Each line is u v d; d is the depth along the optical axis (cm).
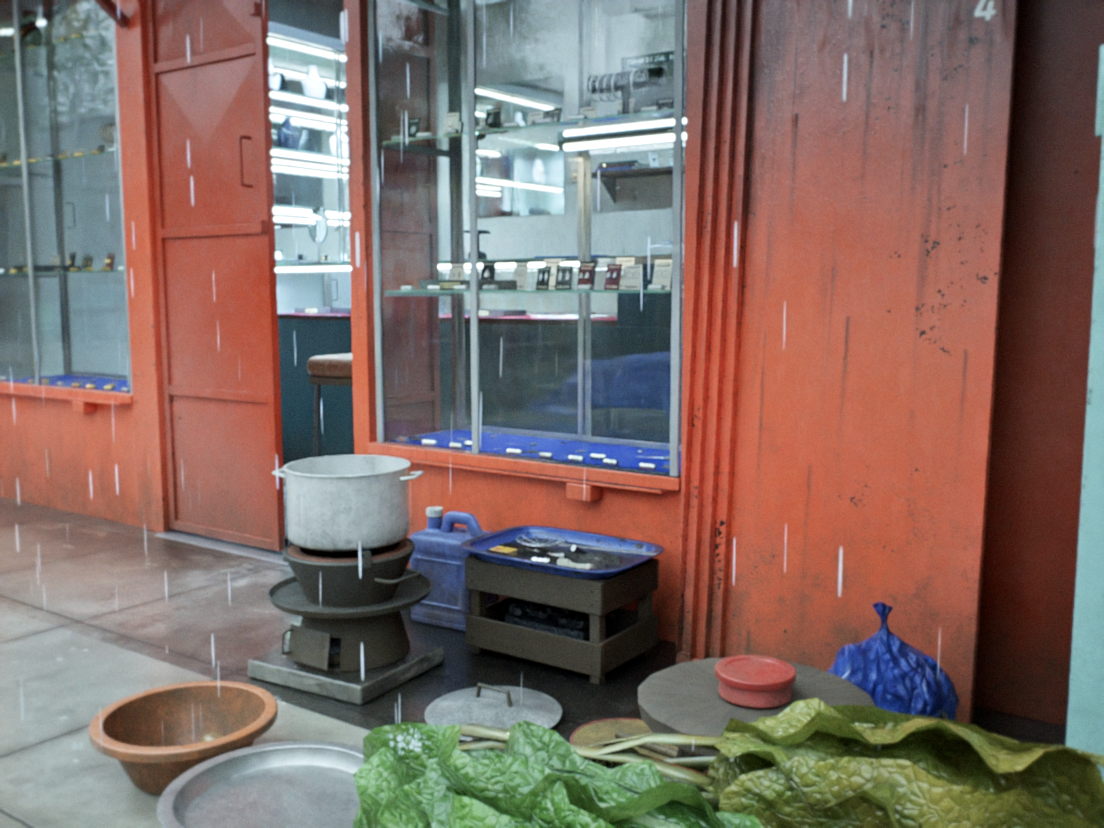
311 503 207.7
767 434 206.4
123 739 176.2
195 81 321.9
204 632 248.6
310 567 208.6
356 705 204.8
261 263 312.9
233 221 318.3
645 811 47.6
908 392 190.5
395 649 217.1
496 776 49.2
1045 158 186.4
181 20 322.4
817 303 199.9
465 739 187.2
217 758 153.0
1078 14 181.1
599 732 191.2
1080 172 183.4
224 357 326.7
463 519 252.3
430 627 252.1
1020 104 187.8
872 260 193.6
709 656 217.8
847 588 198.0
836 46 196.4
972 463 184.4
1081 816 53.8
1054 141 185.3
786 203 202.9
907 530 191.2
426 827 49.7
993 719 197.4
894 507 192.5
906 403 190.7
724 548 210.0
